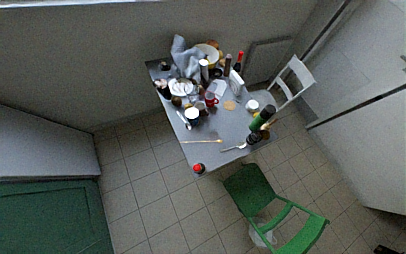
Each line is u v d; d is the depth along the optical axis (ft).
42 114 3.129
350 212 4.899
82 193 3.162
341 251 4.360
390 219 5.061
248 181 3.257
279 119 5.933
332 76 4.412
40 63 2.281
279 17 3.604
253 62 4.484
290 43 4.435
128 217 3.757
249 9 3.038
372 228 4.816
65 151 3.177
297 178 5.042
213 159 2.377
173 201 4.085
